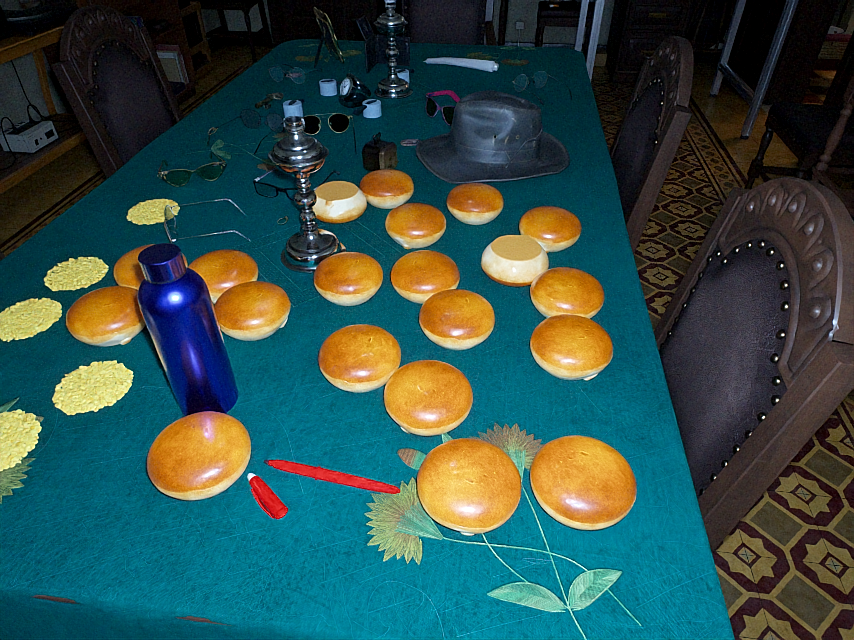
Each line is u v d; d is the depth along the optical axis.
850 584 1.322
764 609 1.279
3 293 0.927
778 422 0.650
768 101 3.827
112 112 1.528
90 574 0.565
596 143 1.394
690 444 0.815
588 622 0.532
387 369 0.737
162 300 0.605
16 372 0.786
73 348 0.825
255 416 0.726
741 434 0.724
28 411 0.732
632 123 1.385
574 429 0.710
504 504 0.578
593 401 0.746
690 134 3.436
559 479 0.593
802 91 3.774
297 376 0.781
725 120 3.616
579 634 0.523
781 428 0.643
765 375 0.696
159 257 0.598
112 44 1.549
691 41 4.162
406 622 0.530
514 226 1.095
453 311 0.805
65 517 0.615
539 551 0.586
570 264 0.994
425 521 0.612
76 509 0.622
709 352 0.822
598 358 0.747
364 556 0.581
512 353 0.817
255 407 0.737
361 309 0.896
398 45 1.883
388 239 1.058
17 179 2.554
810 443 1.638
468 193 1.084
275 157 0.876
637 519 0.614
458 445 0.626
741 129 3.499
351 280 0.872
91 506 0.625
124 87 1.567
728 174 3.008
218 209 1.146
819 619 1.262
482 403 0.743
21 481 0.650
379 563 0.575
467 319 0.796
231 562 0.576
